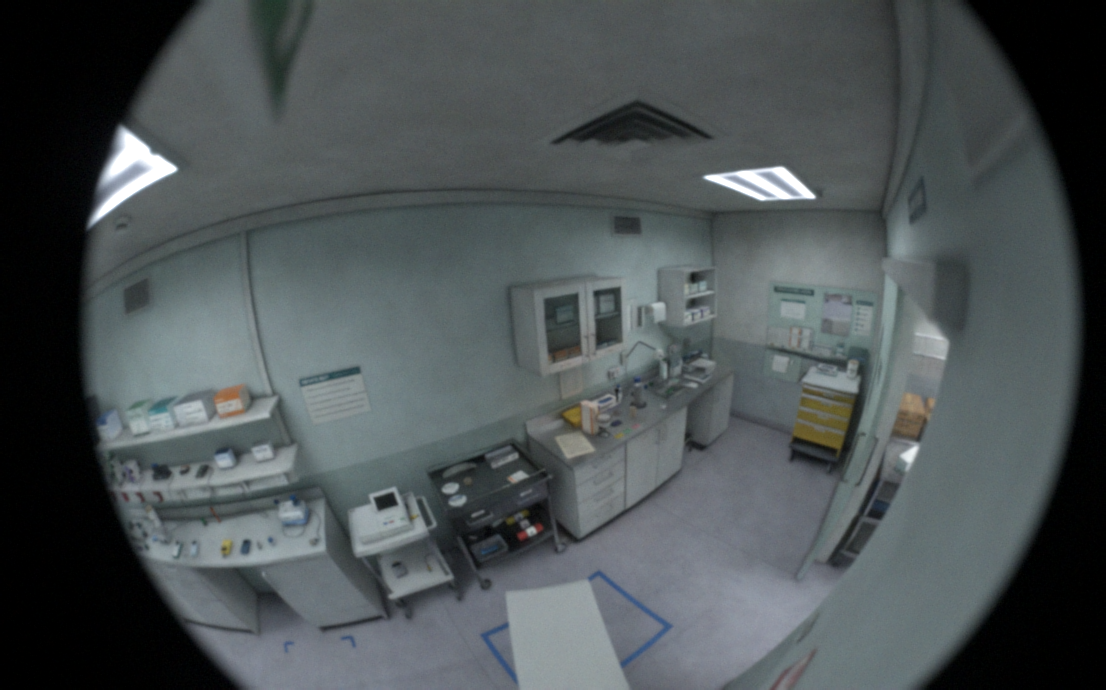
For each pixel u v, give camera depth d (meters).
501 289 2.095
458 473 1.861
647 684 0.884
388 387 1.680
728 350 3.836
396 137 0.822
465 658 1.045
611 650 0.711
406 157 1.033
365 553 1.149
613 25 0.425
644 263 2.962
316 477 1.361
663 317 3.037
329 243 1.351
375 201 1.453
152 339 0.501
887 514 0.394
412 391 1.783
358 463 1.560
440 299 1.838
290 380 1.267
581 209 2.417
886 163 0.868
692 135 1.052
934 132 0.260
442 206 1.751
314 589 0.878
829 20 0.248
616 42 0.486
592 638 0.774
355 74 0.412
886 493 1.224
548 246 2.279
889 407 1.136
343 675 0.549
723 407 3.263
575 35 0.459
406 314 1.712
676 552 1.949
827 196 1.897
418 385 1.805
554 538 2.213
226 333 0.960
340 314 1.451
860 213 2.204
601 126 0.992
